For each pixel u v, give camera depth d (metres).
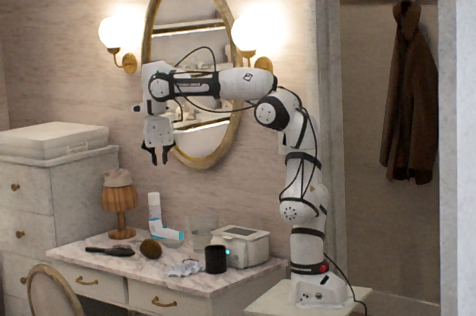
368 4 4.697
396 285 4.898
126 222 4.186
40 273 3.147
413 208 4.742
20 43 4.464
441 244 1.953
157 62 3.246
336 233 3.468
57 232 3.901
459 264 1.946
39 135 3.949
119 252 3.705
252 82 3.070
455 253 1.938
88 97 4.202
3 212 4.090
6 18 4.501
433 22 4.475
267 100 3.006
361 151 4.889
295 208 3.009
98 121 4.187
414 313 4.838
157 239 3.921
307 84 3.354
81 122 4.268
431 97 4.484
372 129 4.819
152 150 3.318
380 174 4.837
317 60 3.312
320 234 3.121
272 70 3.460
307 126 3.032
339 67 3.404
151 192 4.038
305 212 3.015
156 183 4.006
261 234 3.498
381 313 4.979
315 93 3.340
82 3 4.111
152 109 3.267
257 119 3.031
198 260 3.589
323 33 3.313
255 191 3.635
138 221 4.131
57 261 3.835
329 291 3.097
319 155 3.079
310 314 3.053
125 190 3.909
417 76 4.482
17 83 4.539
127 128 4.065
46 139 3.841
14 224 4.051
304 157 3.026
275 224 3.598
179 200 3.930
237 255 3.466
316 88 3.334
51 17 4.272
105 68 4.089
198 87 3.105
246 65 3.547
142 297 3.516
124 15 3.946
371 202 4.907
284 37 3.402
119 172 3.954
